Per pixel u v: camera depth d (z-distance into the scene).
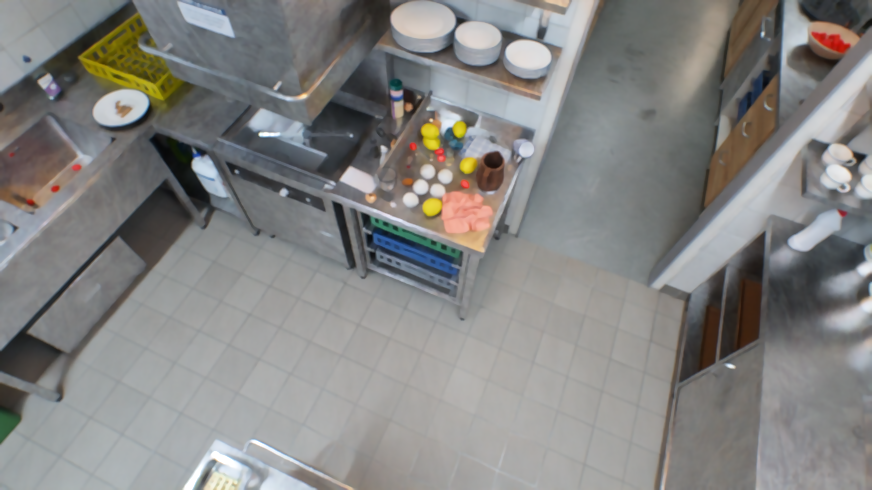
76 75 2.475
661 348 2.783
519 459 2.428
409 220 2.108
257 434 2.428
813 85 2.696
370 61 2.308
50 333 2.413
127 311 2.738
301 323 2.754
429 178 2.259
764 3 3.635
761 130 2.736
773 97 2.745
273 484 1.543
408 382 2.606
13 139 2.260
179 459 2.349
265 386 2.556
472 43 1.829
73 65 2.544
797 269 2.011
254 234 3.039
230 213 2.908
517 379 2.645
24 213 2.046
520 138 2.394
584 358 2.728
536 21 1.891
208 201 2.943
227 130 2.369
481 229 2.119
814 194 1.687
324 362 2.641
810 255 2.052
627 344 2.786
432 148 2.320
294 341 2.695
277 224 2.723
